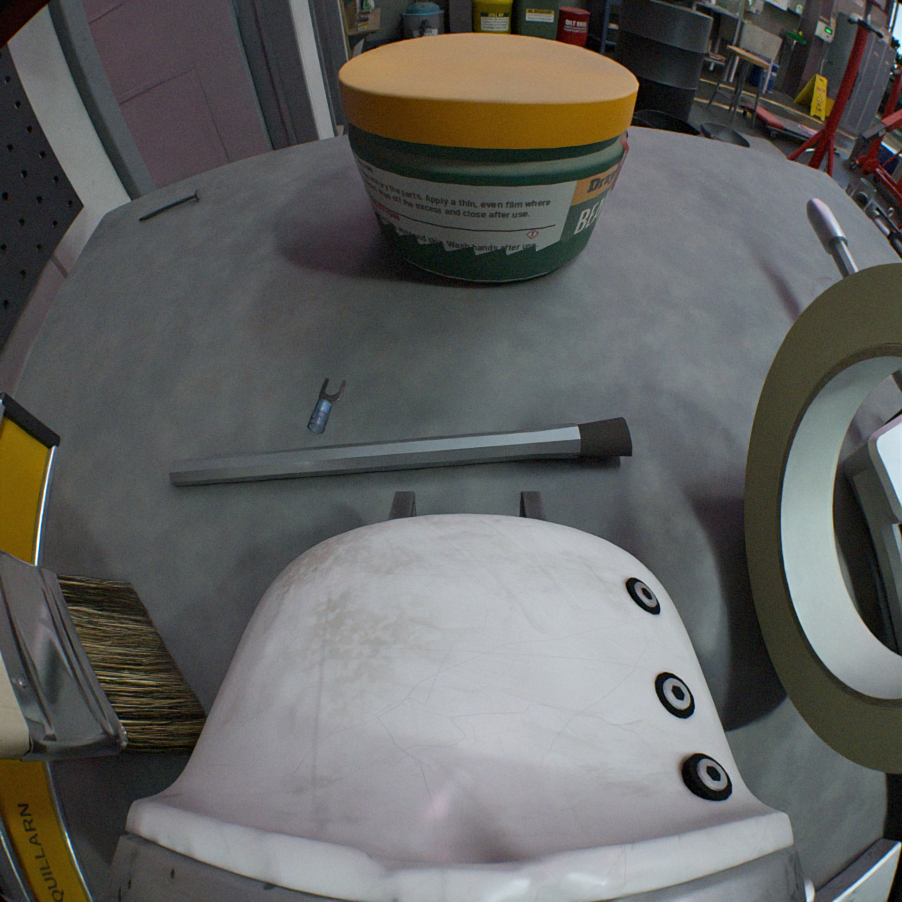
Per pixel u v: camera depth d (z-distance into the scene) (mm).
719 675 106
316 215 198
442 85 99
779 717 97
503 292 168
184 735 87
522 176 115
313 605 52
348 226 191
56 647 64
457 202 127
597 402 146
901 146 3846
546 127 100
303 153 233
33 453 131
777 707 99
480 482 135
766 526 110
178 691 100
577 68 111
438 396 148
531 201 125
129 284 188
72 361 168
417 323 162
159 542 128
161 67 657
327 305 169
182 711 93
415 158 117
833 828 72
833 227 138
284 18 683
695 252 182
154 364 161
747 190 215
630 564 62
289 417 147
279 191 212
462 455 131
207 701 107
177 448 143
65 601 79
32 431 129
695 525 127
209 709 106
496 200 124
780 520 103
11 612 55
